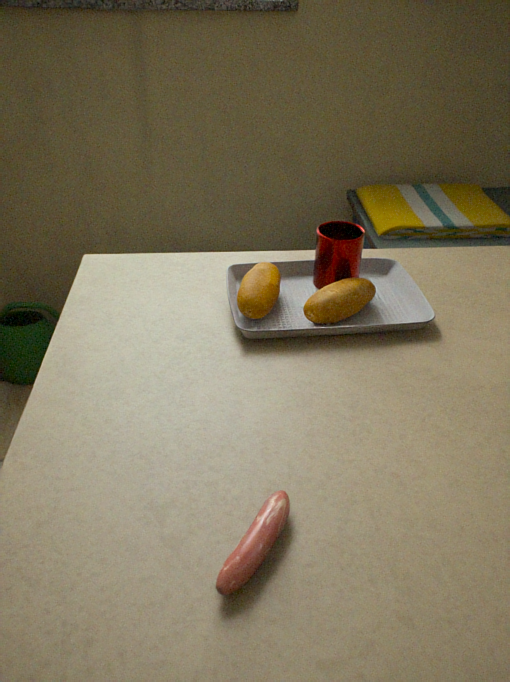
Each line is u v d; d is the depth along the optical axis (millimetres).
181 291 1053
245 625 542
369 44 1731
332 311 931
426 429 761
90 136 1821
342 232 1051
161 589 571
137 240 2001
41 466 702
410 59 1757
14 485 678
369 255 1179
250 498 664
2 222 1947
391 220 1617
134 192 1917
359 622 546
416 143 1883
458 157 1913
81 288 1058
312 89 1784
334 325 961
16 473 693
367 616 550
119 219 1960
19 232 1967
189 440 740
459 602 563
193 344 916
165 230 1988
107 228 1974
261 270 995
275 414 782
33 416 775
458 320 980
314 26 1699
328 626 542
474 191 1808
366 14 1691
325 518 642
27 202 1916
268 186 1929
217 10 1647
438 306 1017
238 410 788
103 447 729
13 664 513
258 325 959
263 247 2037
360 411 789
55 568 590
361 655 521
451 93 1812
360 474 696
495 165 1934
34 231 1967
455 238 1603
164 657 518
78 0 1618
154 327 955
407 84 1792
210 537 621
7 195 1902
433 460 715
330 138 1861
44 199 1914
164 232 1991
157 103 1782
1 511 647
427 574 587
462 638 535
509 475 697
